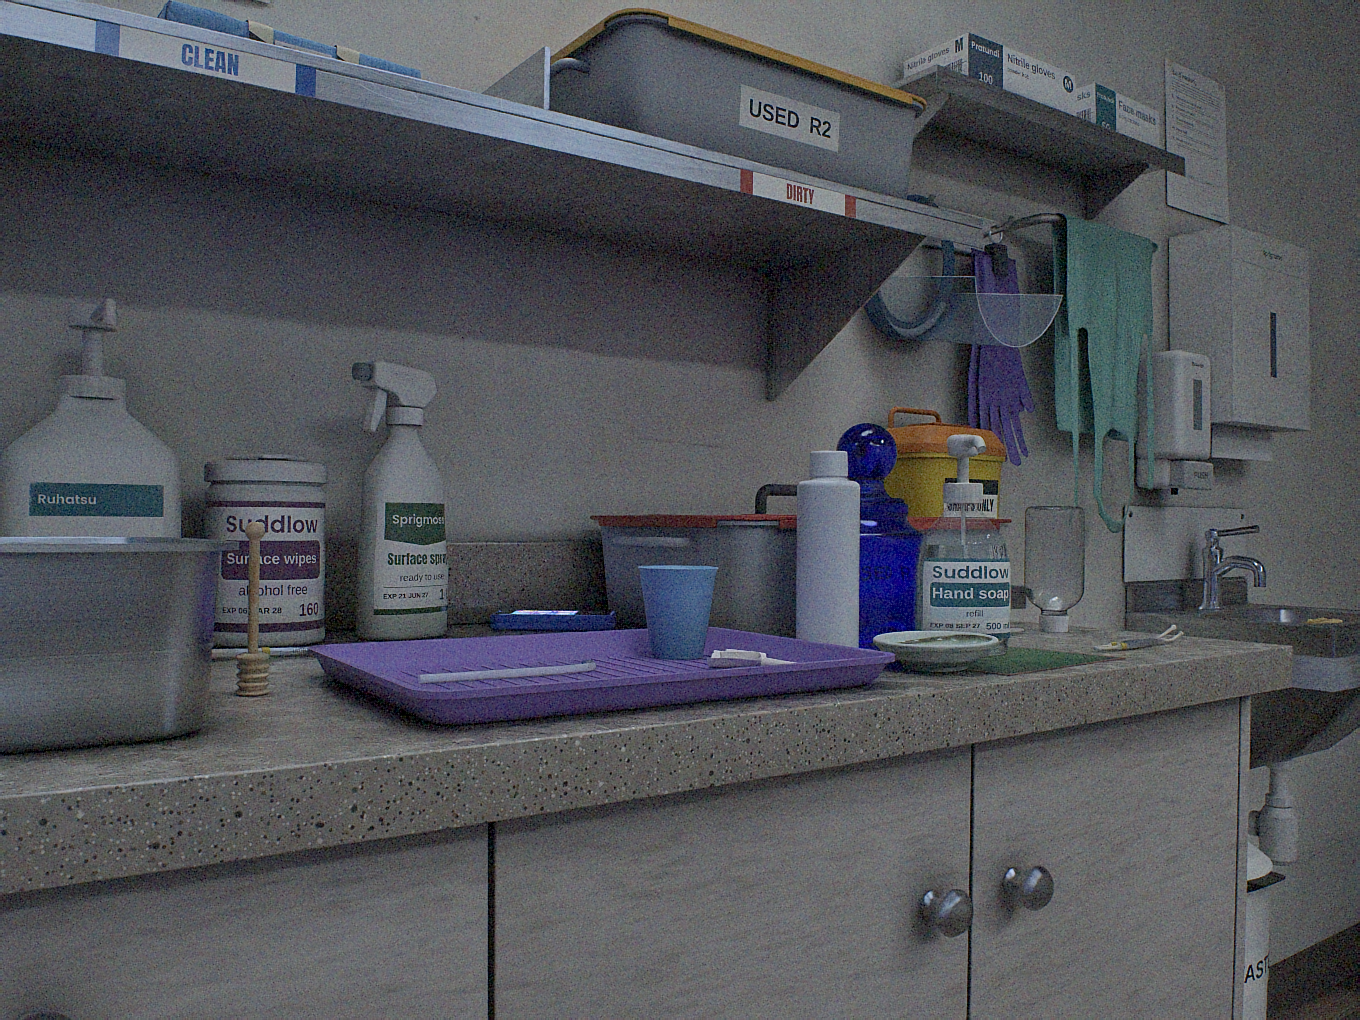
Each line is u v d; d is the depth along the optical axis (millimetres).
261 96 859
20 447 855
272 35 845
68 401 896
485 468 1225
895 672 834
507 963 601
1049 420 1805
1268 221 2234
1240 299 1925
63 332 983
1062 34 1834
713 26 1409
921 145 1632
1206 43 2102
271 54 789
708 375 1403
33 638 505
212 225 1058
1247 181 2186
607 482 1316
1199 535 2060
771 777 709
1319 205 2368
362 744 546
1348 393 2441
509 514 1242
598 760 589
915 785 786
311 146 977
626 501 1332
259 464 945
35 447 857
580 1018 627
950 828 808
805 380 1497
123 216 1011
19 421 962
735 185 1035
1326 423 2377
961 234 1218
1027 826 860
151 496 901
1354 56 2485
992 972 836
